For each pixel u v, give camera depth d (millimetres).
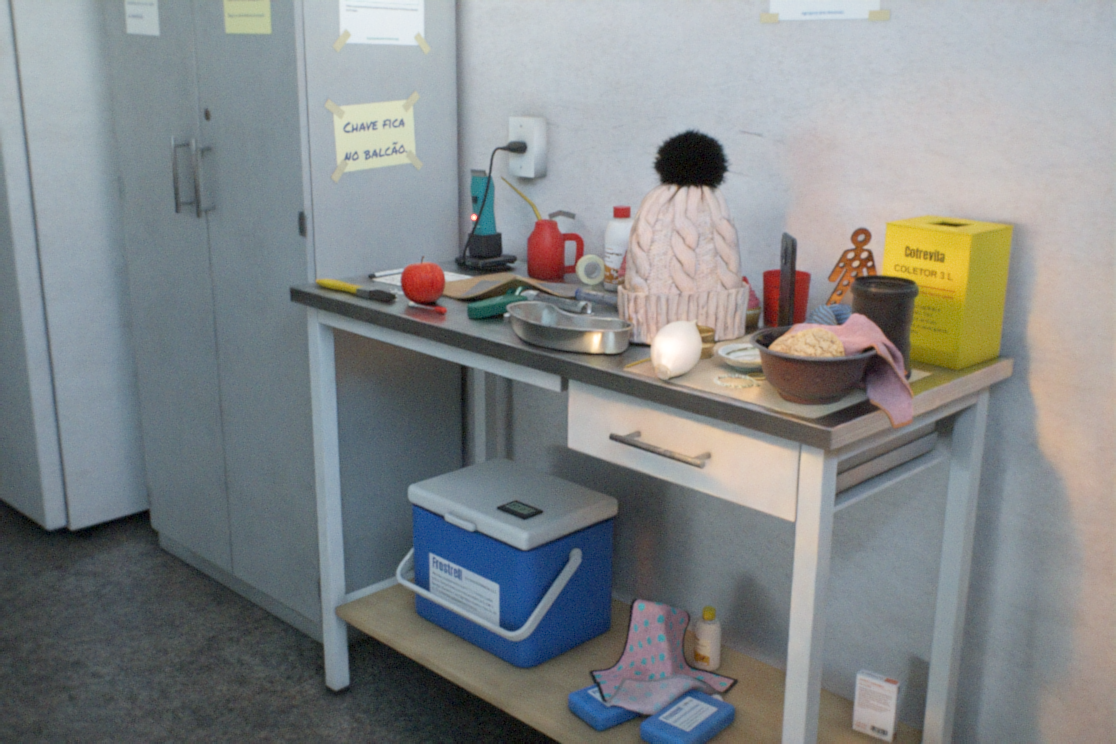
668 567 2482
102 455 3255
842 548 2168
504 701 2130
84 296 3133
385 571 2761
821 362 1539
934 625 1963
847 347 1596
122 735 2375
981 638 2006
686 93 2220
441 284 2159
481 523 2232
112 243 3158
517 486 2372
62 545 3243
